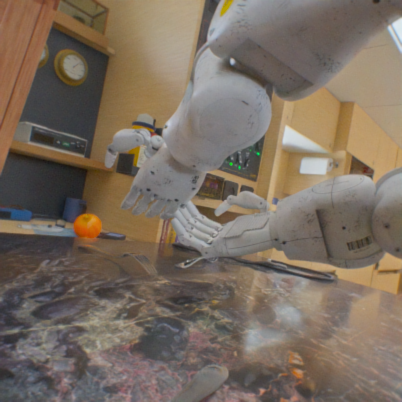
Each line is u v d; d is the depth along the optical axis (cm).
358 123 283.1
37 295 34.4
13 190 125.2
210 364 25.4
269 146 143.8
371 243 38.2
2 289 34.2
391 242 35.2
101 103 145.4
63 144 118.8
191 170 40.0
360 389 26.8
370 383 28.3
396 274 294.7
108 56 146.1
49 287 37.6
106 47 139.5
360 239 37.9
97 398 19.4
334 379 27.7
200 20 110.7
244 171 136.1
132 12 138.5
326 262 40.9
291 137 249.4
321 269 179.0
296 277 77.8
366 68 216.7
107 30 151.2
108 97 142.0
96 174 139.7
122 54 139.2
